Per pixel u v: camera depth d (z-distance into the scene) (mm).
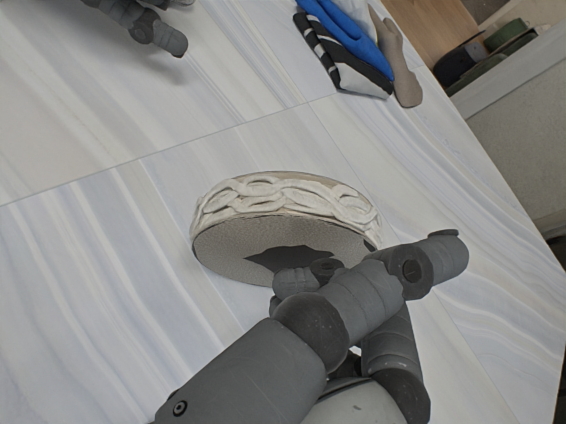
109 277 193
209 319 214
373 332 109
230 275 222
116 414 170
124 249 203
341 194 166
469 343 344
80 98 225
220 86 297
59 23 237
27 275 172
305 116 343
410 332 109
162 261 213
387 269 103
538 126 1028
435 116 509
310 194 159
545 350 421
